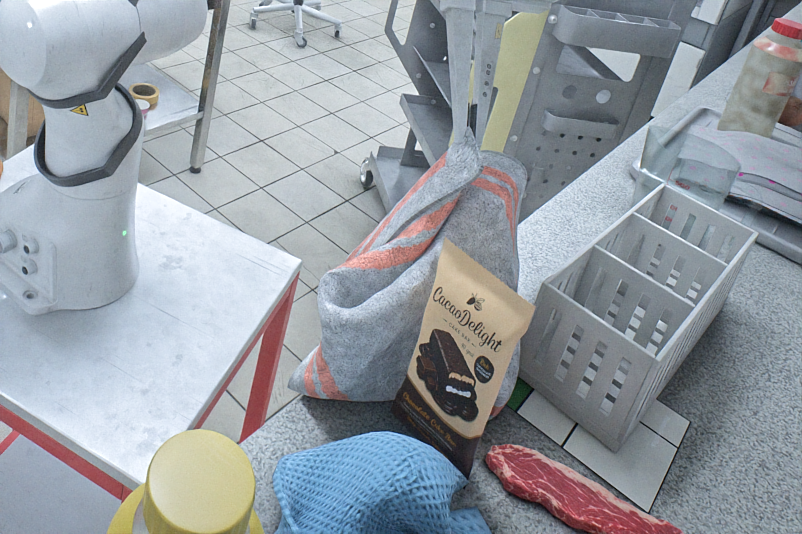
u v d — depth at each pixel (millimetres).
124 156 809
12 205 872
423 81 2349
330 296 585
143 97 2288
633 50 1552
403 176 2395
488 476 566
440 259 543
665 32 1543
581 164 1720
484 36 605
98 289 855
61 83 723
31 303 834
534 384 648
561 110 1661
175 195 2293
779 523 572
